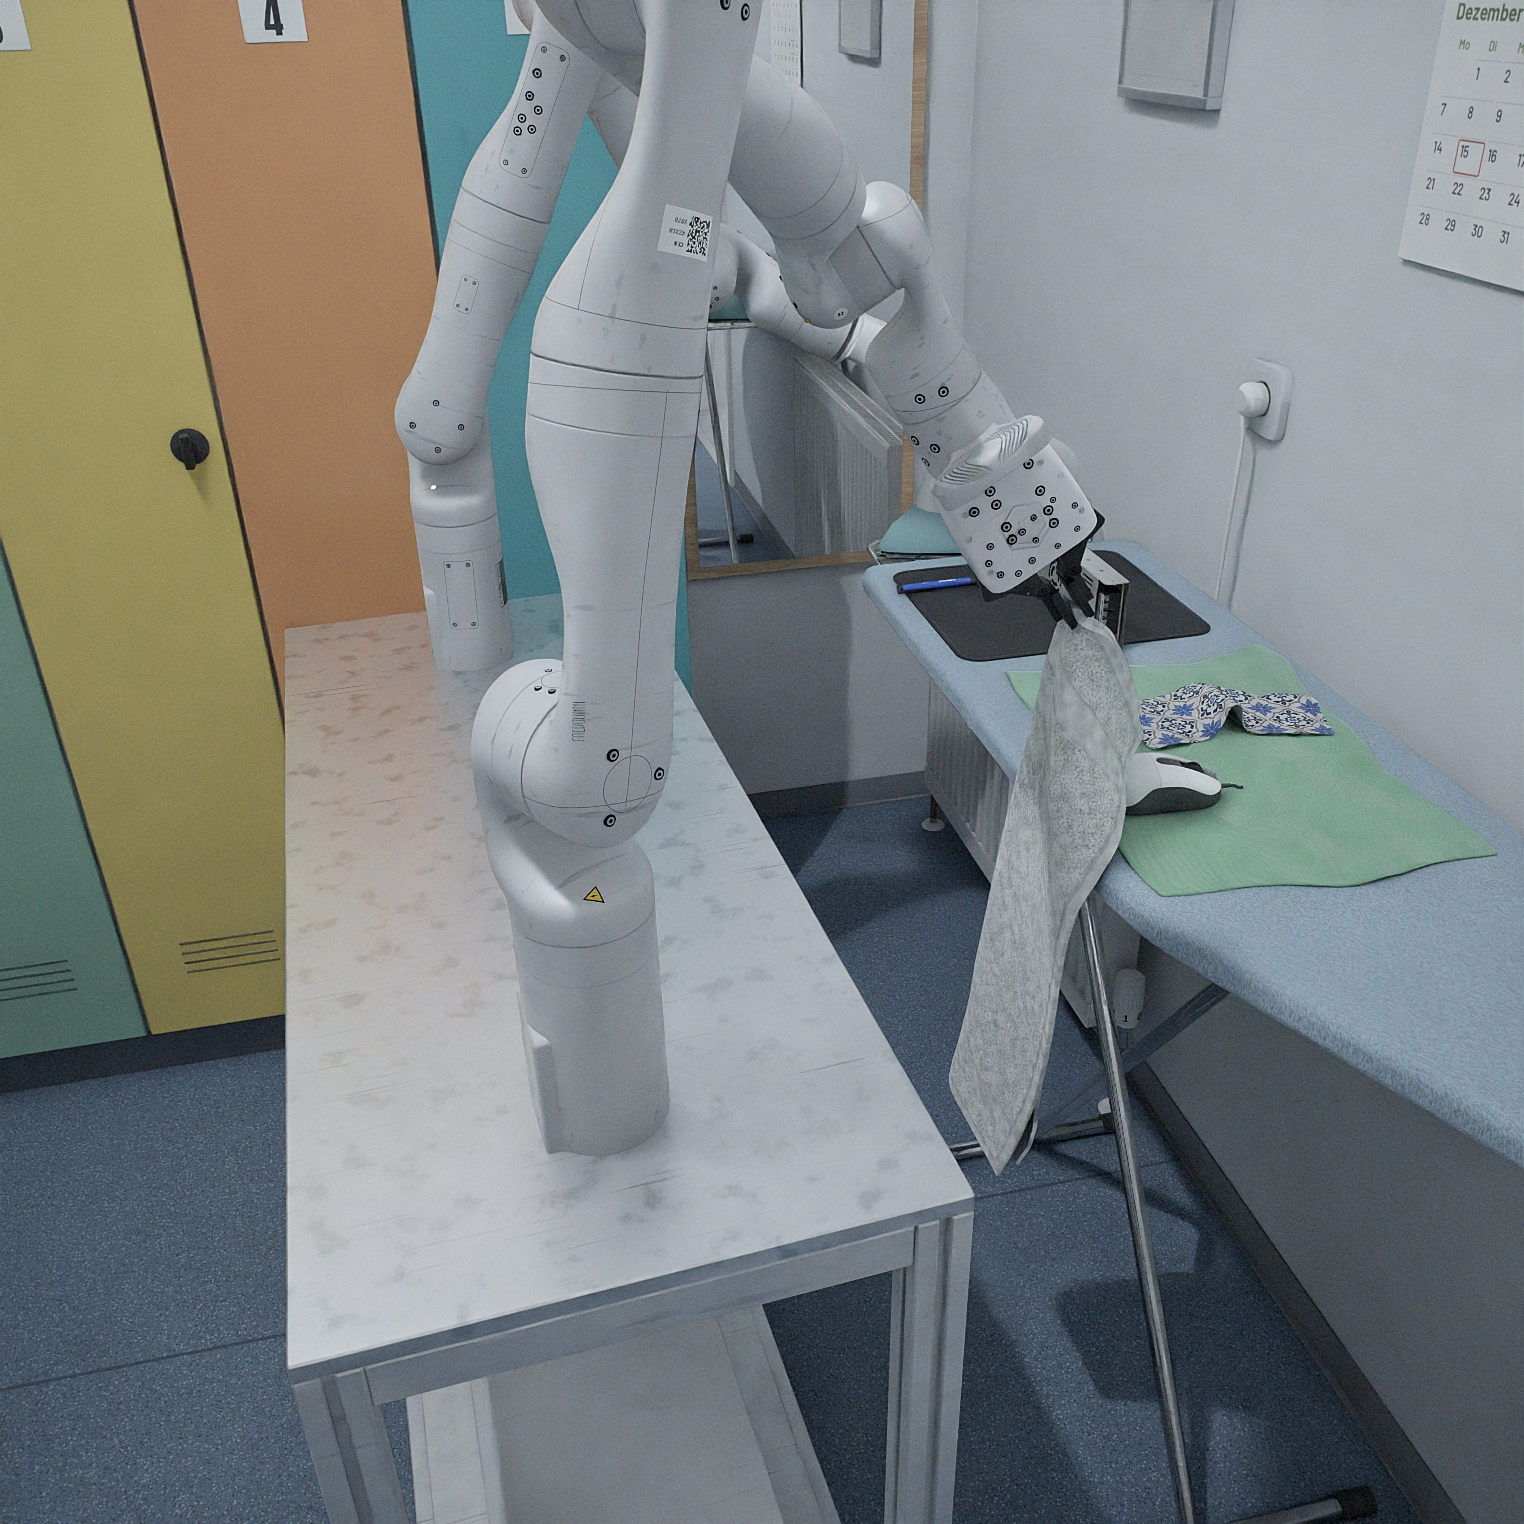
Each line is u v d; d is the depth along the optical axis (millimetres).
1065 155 2044
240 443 1830
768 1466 1498
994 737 1385
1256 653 1521
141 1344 1828
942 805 2686
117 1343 1830
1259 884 1146
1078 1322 1827
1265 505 1651
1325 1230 1727
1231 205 1640
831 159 839
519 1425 1434
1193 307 1752
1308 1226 1765
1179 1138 2085
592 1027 884
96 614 1893
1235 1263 1904
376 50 1655
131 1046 2262
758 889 1206
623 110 1408
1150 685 1468
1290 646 1638
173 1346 1825
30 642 1902
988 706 1437
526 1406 1453
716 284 1519
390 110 1687
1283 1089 1781
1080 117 1983
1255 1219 1893
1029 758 1254
